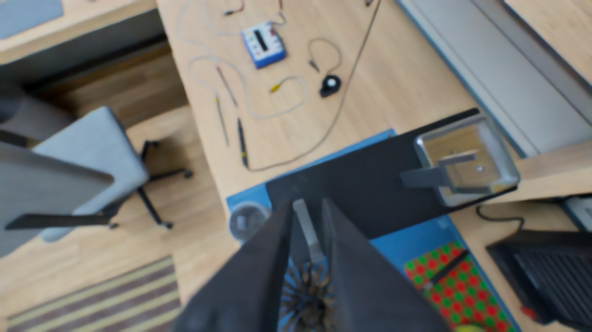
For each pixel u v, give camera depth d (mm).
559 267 340
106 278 1199
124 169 863
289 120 552
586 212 375
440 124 160
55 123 1345
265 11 662
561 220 445
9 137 1401
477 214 459
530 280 393
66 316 1154
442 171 111
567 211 445
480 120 154
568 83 334
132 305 1147
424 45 588
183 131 1427
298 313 385
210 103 582
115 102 1530
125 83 1572
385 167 160
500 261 411
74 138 920
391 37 603
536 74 365
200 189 1307
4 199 506
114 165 871
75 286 1198
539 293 387
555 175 225
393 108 541
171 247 1222
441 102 537
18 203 537
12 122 1171
